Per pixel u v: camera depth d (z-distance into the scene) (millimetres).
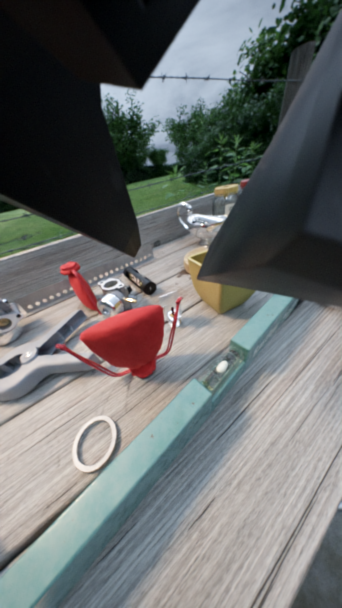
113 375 207
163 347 246
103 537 107
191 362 220
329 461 133
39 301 390
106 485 109
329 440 142
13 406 213
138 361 191
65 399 209
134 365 197
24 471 160
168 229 587
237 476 135
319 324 233
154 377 212
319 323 234
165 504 129
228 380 169
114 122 26895
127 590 105
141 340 171
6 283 403
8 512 140
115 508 101
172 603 99
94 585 108
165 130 42805
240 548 110
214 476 137
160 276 418
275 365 199
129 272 397
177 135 41208
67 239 433
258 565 104
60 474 154
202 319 278
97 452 162
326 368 187
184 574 106
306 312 253
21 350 247
